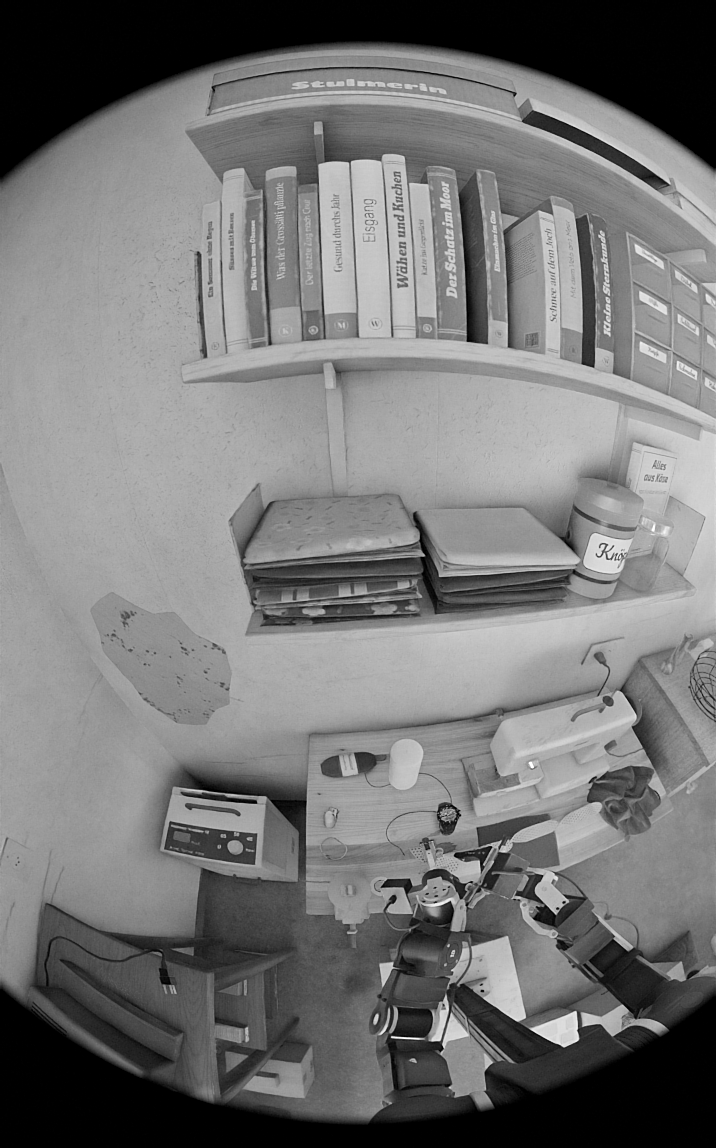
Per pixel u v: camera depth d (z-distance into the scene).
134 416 0.395
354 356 0.218
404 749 0.651
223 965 0.410
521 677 0.817
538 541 0.400
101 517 0.483
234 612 0.626
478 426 0.453
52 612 0.559
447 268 0.190
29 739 0.406
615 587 0.417
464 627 0.386
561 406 0.429
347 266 0.191
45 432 0.368
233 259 0.173
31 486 0.417
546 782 0.605
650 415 0.355
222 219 0.145
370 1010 0.450
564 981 0.398
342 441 0.450
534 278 0.201
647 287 0.172
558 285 0.189
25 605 0.470
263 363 0.214
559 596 0.385
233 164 0.122
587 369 0.217
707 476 0.486
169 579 0.572
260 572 0.340
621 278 0.184
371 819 0.639
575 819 0.528
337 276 0.195
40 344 0.271
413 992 0.182
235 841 0.687
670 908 0.462
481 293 0.217
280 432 0.444
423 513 0.467
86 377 0.337
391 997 0.181
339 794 0.698
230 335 0.218
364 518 0.409
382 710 0.843
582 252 0.171
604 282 0.176
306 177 0.175
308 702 0.804
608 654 0.800
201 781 1.143
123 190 0.138
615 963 0.133
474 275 0.216
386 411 0.437
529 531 0.425
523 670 0.799
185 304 0.309
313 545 0.332
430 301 0.210
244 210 0.141
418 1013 0.154
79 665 0.636
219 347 0.223
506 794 0.644
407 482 0.502
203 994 0.176
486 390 0.420
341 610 0.376
